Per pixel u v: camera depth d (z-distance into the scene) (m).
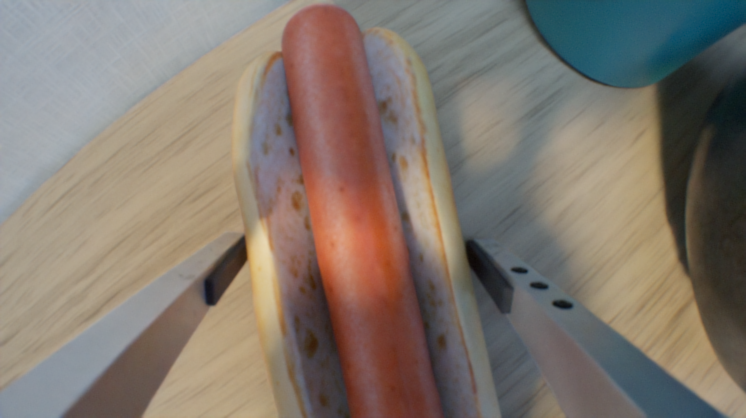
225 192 0.123
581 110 0.131
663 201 0.125
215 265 0.086
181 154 0.125
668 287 0.120
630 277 0.120
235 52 0.132
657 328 0.117
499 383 0.114
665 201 0.125
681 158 0.129
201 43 0.133
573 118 0.130
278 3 0.142
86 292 0.115
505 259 0.093
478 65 0.132
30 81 0.093
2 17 0.074
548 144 0.128
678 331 0.117
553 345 0.061
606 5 0.099
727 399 0.112
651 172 0.127
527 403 0.112
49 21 0.084
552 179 0.126
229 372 0.113
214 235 0.120
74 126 0.121
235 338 0.115
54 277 0.116
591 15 0.106
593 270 0.120
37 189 0.122
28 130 0.106
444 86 0.131
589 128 0.129
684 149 0.129
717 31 0.088
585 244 0.122
